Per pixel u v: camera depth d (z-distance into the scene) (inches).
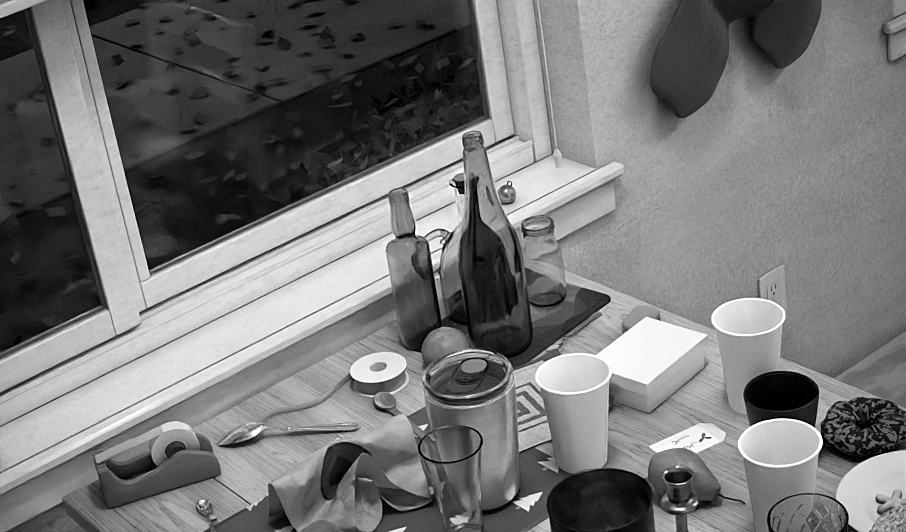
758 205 109.92
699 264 107.47
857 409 72.85
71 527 80.70
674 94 98.35
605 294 88.11
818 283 117.29
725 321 75.93
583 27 94.28
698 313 108.88
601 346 83.31
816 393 70.44
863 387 117.22
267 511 74.42
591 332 84.74
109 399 81.87
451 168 97.76
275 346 84.82
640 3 96.83
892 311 125.21
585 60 95.14
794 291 115.56
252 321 87.20
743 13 100.29
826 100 111.78
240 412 82.73
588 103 96.41
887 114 117.25
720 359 80.41
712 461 72.72
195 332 87.03
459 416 68.82
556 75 97.75
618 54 96.82
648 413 77.07
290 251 91.23
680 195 104.20
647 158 101.12
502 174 98.84
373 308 89.25
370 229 93.27
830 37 110.12
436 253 91.23
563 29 95.43
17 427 80.64
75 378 83.08
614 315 85.98
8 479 76.48
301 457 78.13
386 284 88.84
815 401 69.99
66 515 80.30
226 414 82.75
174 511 75.48
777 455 67.09
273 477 76.91
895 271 123.87
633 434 75.67
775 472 63.88
